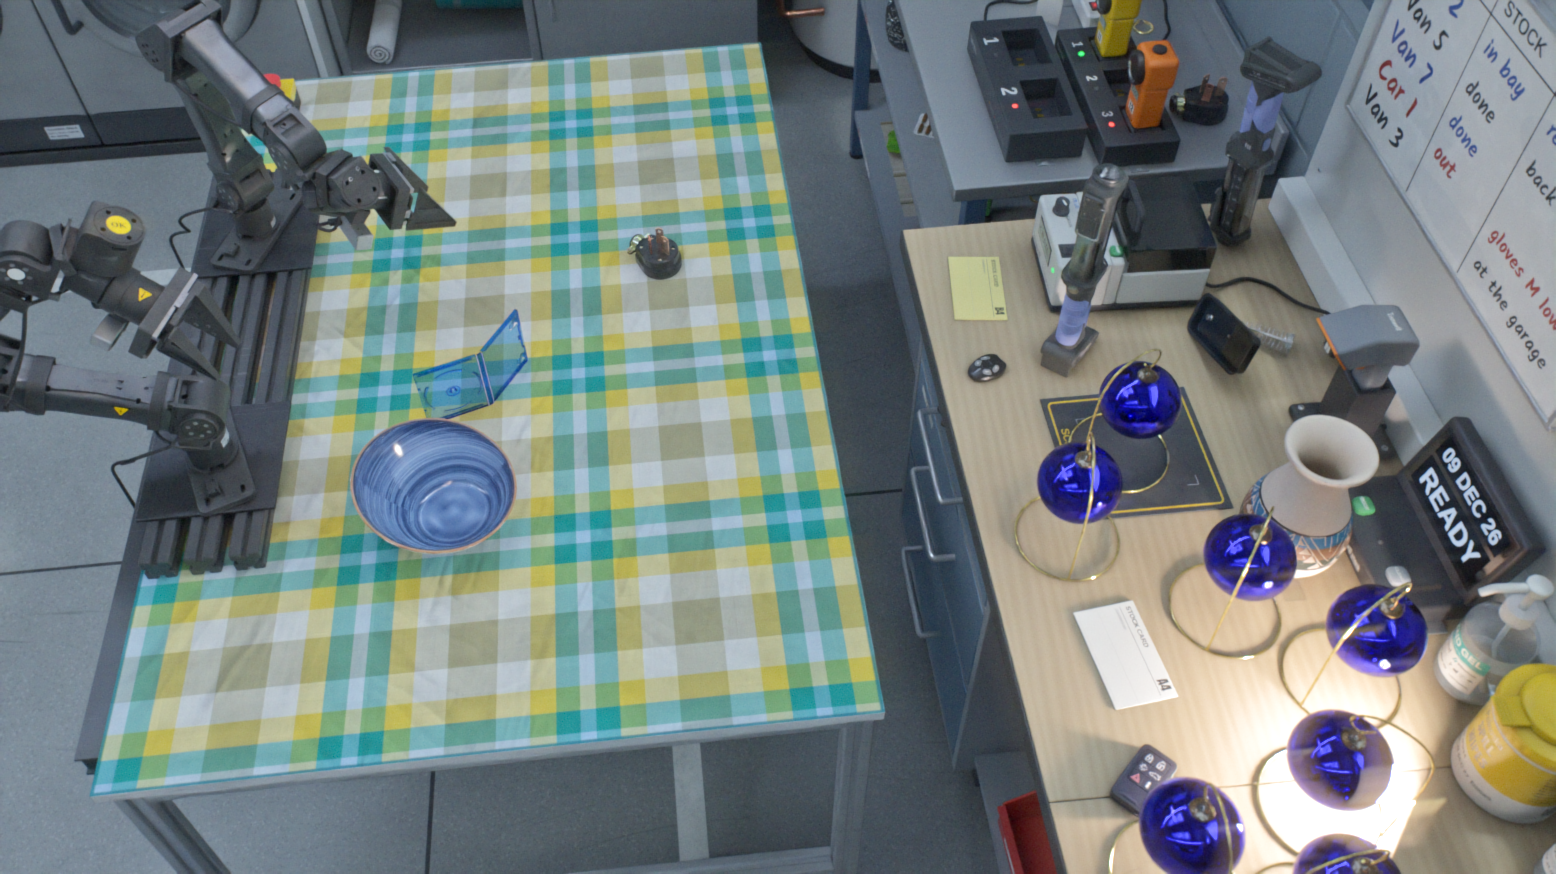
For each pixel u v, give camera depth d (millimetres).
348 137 2445
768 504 1890
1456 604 1605
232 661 1757
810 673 1718
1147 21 2415
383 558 1853
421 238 2266
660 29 3399
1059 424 1835
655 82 2522
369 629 1781
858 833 1990
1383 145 1814
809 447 1953
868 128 3325
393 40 3551
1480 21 1586
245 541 1839
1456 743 1507
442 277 2204
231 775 1656
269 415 1966
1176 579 1671
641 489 1914
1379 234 1858
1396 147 1783
